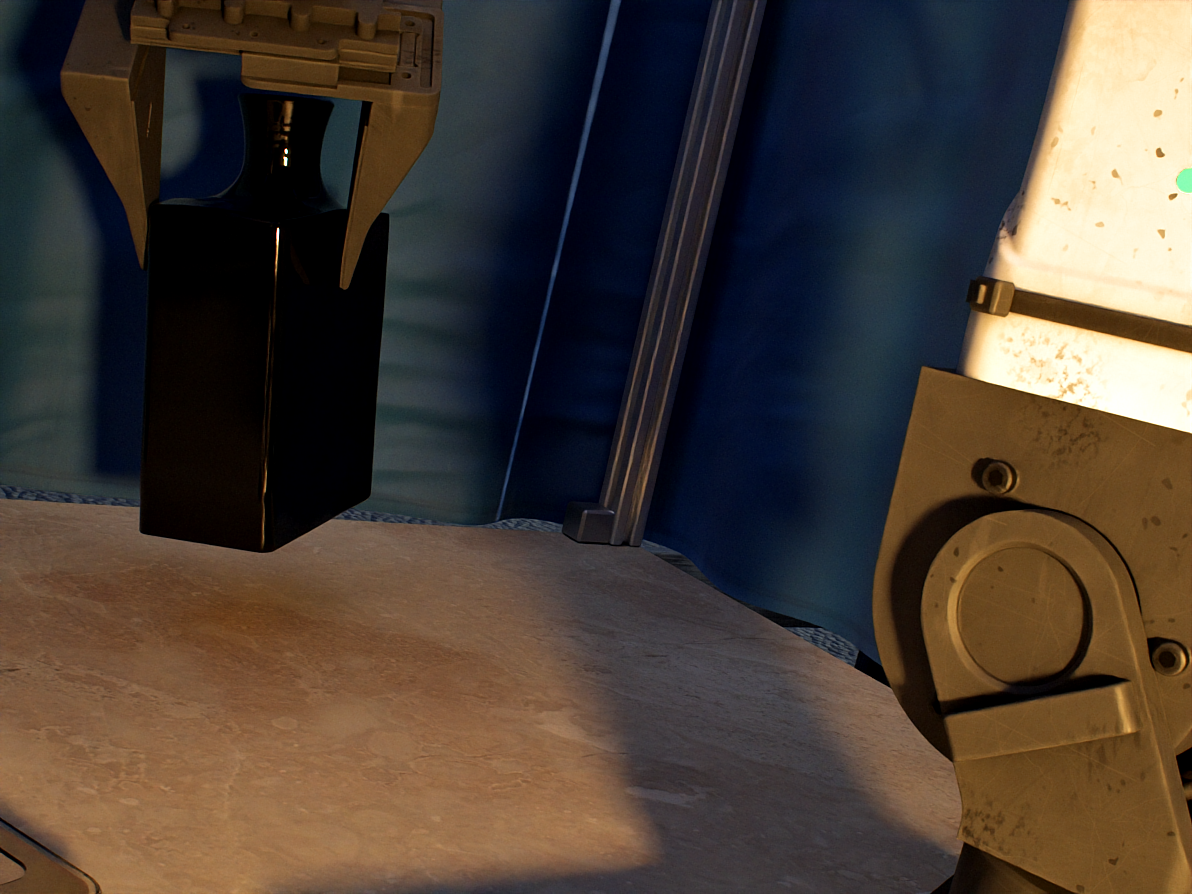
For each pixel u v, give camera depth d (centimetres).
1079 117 25.6
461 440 75.7
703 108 75.9
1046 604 24.5
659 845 44.4
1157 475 24.0
